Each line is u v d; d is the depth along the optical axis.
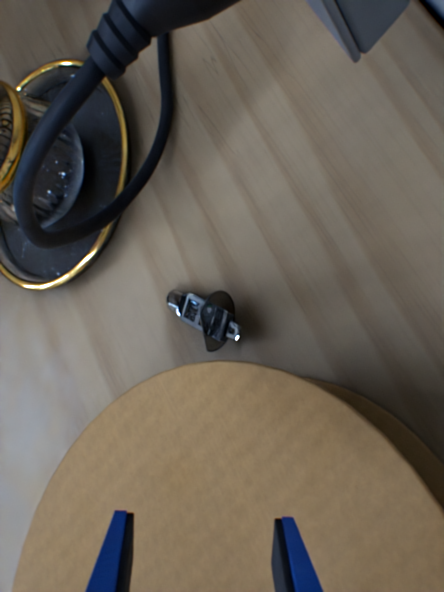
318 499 0.218
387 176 0.289
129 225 0.351
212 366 0.243
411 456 0.266
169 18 0.179
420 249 0.279
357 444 0.214
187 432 0.244
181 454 0.244
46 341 0.368
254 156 0.322
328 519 0.215
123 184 0.343
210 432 0.239
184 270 0.332
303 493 0.220
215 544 0.233
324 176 0.303
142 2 0.174
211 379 0.242
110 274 0.353
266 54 0.326
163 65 0.347
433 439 0.266
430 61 0.287
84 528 0.260
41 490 0.356
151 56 0.359
